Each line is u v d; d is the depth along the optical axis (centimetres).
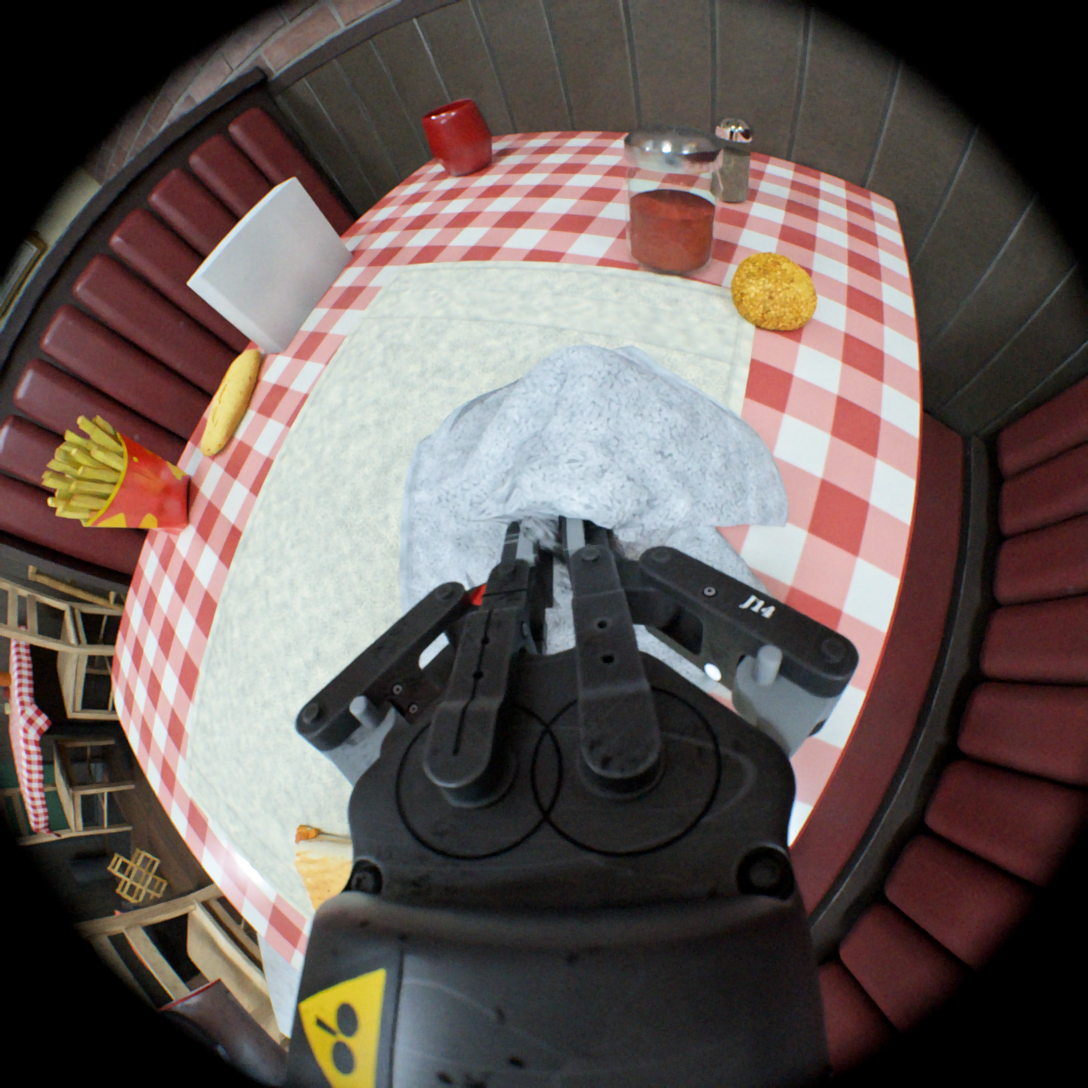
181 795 21.3
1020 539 26.3
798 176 24.6
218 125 25.2
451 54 23.8
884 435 17.4
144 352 40.1
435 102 32.7
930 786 29.8
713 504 12.7
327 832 17.9
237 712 21.3
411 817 5.4
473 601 10.7
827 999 17.0
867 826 31.9
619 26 16.6
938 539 38.2
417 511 21.2
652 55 19.5
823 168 24.0
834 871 30.8
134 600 28.7
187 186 28.7
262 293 25.4
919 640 36.1
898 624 37.5
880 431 17.5
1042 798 11.1
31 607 69.1
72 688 81.9
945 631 36.2
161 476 25.6
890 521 16.3
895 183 19.5
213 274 20.0
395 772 6.2
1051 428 21.2
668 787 5.1
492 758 5.5
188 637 24.7
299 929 16.5
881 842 29.8
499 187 31.5
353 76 27.0
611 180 28.2
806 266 21.3
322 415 25.9
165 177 24.5
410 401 24.1
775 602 7.5
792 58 12.8
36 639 64.0
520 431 12.9
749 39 12.9
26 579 77.6
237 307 23.7
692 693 6.4
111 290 27.9
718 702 6.3
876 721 35.3
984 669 27.4
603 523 12.1
